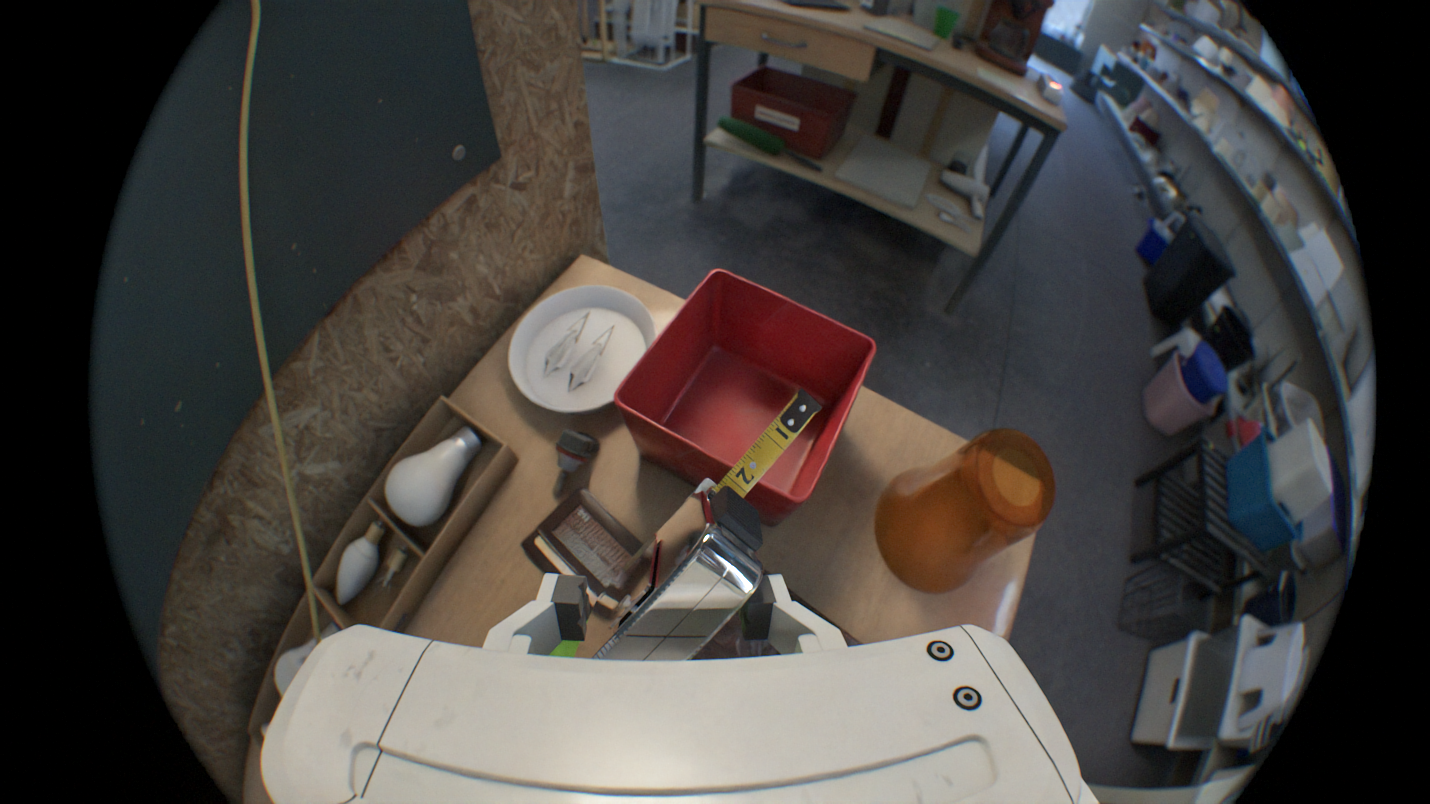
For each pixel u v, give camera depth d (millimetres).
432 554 306
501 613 317
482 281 399
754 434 414
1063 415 1432
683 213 1767
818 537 373
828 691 95
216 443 165
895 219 1880
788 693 95
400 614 283
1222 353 1249
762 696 94
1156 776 701
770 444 207
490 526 352
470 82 250
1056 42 4706
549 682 91
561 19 301
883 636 333
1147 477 1239
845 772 74
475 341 428
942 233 1395
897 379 1442
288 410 238
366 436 330
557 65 333
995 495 402
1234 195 1918
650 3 2337
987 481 409
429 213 285
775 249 1697
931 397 1418
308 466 271
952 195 1534
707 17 1124
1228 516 832
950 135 1582
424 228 304
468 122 271
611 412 417
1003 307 1675
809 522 380
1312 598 530
